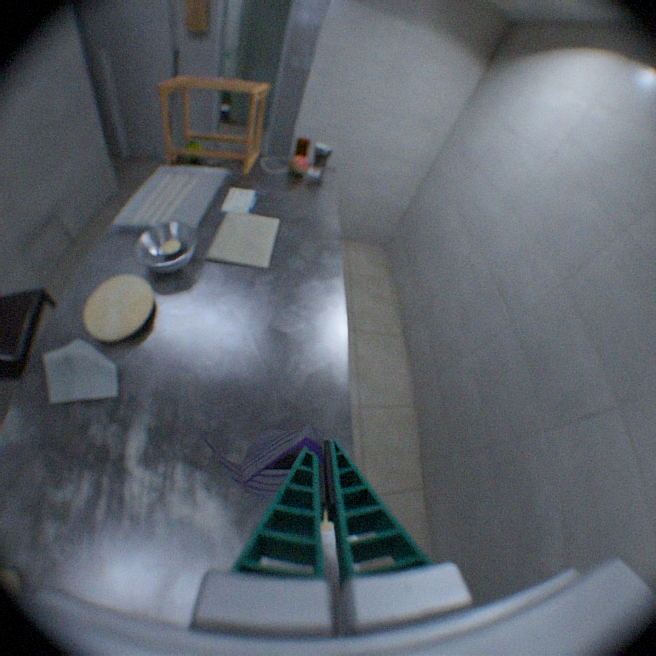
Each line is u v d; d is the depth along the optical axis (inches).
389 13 30.05
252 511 14.95
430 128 53.25
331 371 22.74
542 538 22.46
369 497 2.65
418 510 47.92
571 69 20.55
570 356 25.87
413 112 49.80
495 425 36.75
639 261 17.34
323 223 33.32
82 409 13.83
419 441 57.12
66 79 30.61
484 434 38.65
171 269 21.37
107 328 16.23
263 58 90.86
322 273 28.42
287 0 66.90
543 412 28.54
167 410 16.60
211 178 32.31
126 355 17.34
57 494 10.12
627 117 15.64
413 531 45.00
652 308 16.05
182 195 28.64
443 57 37.16
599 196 21.35
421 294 65.48
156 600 9.29
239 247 26.54
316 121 52.00
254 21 73.52
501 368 37.80
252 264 25.92
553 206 28.59
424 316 63.13
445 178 56.66
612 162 18.81
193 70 60.26
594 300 23.03
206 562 11.92
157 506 12.82
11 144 25.01
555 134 26.09
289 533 2.32
